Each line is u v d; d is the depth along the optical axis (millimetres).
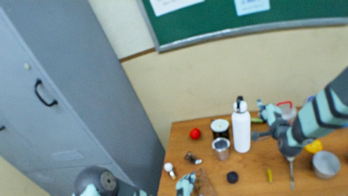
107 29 739
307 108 298
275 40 642
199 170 830
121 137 848
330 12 463
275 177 683
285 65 715
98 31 706
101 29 726
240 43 695
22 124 688
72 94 574
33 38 417
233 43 703
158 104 1056
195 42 737
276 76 771
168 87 954
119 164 816
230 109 988
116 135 811
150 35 723
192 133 943
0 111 640
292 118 693
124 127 878
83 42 620
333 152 631
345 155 598
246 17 591
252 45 688
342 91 201
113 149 782
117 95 837
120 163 824
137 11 661
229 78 843
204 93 943
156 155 1219
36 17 415
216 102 972
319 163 631
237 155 821
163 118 1135
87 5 629
